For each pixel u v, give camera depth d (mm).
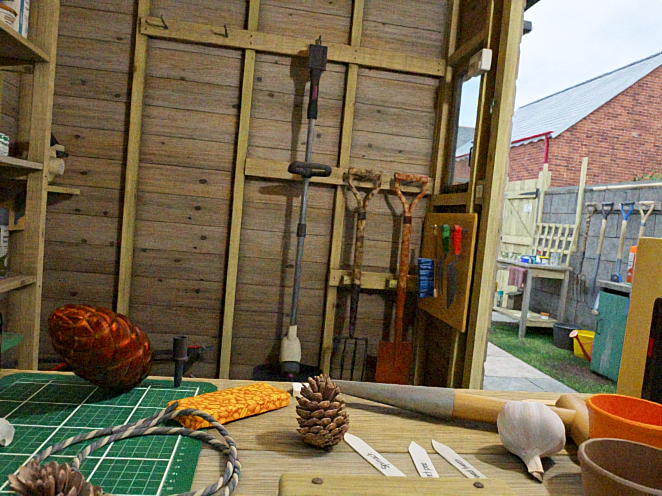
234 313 2203
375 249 2276
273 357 2244
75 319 416
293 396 548
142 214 2113
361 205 2105
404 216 2137
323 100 2190
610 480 281
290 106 2171
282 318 2236
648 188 4298
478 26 1984
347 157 2180
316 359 2274
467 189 1950
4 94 1854
